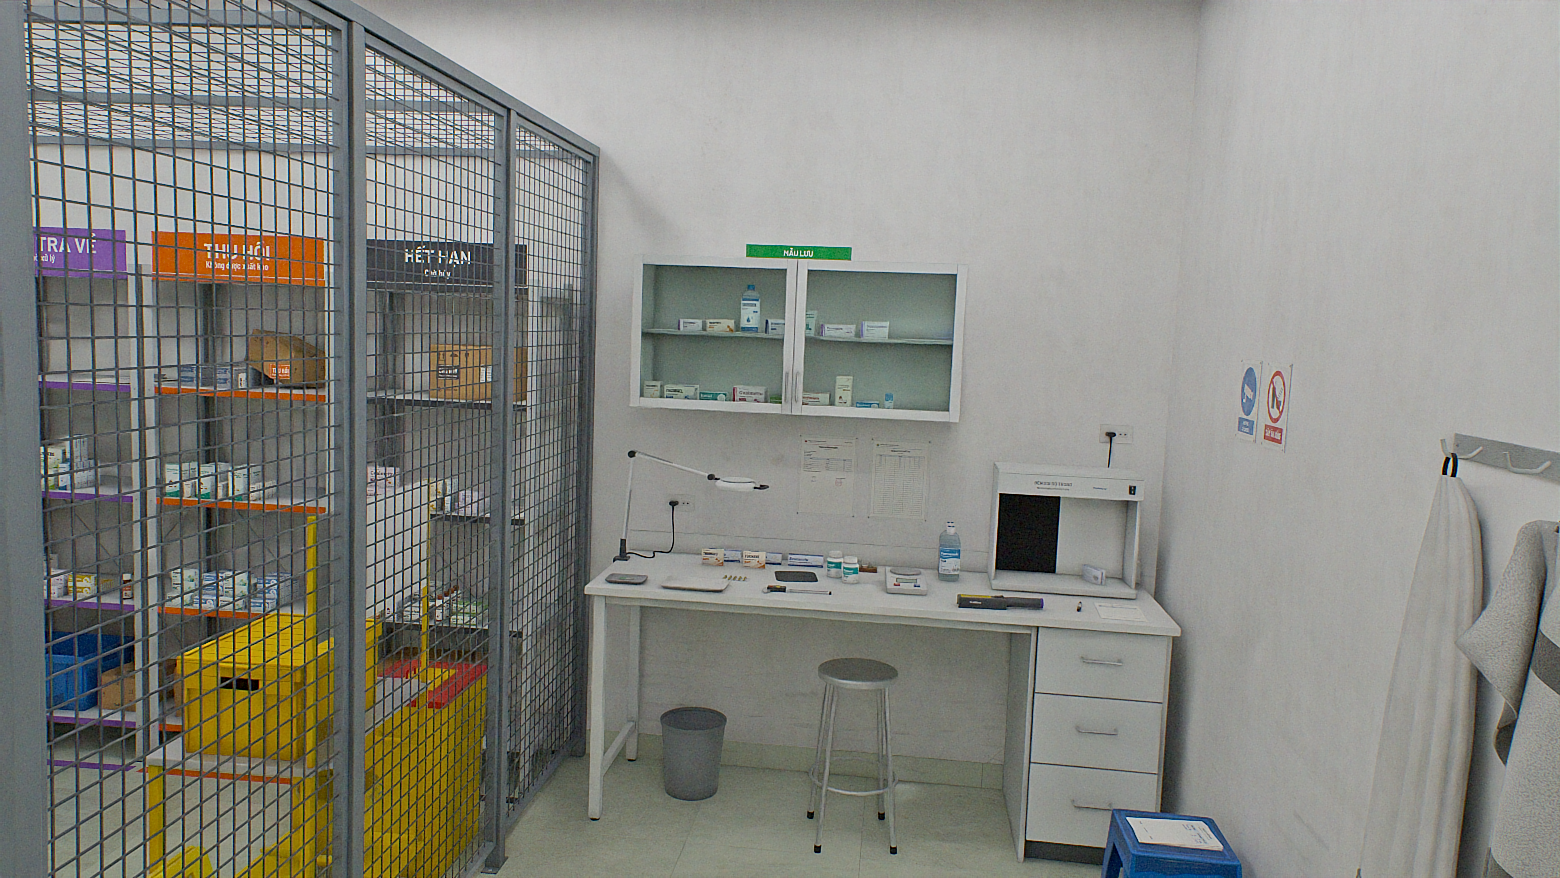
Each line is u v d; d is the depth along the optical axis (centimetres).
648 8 426.2
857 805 418.3
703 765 415.0
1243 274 333.6
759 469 438.3
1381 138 242.3
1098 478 392.6
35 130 159.5
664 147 430.6
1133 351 416.3
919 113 417.5
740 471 439.4
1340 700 248.2
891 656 439.1
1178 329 407.6
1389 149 238.0
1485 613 161.0
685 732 411.2
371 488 417.0
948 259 421.4
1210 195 374.7
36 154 159.9
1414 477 218.4
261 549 468.0
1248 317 326.5
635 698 447.7
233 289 458.3
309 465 461.7
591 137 433.8
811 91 421.6
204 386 427.6
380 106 342.2
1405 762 199.4
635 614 444.3
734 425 437.9
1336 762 249.0
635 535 445.4
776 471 437.6
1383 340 235.4
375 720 286.1
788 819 404.4
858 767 444.3
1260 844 295.4
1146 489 420.6
